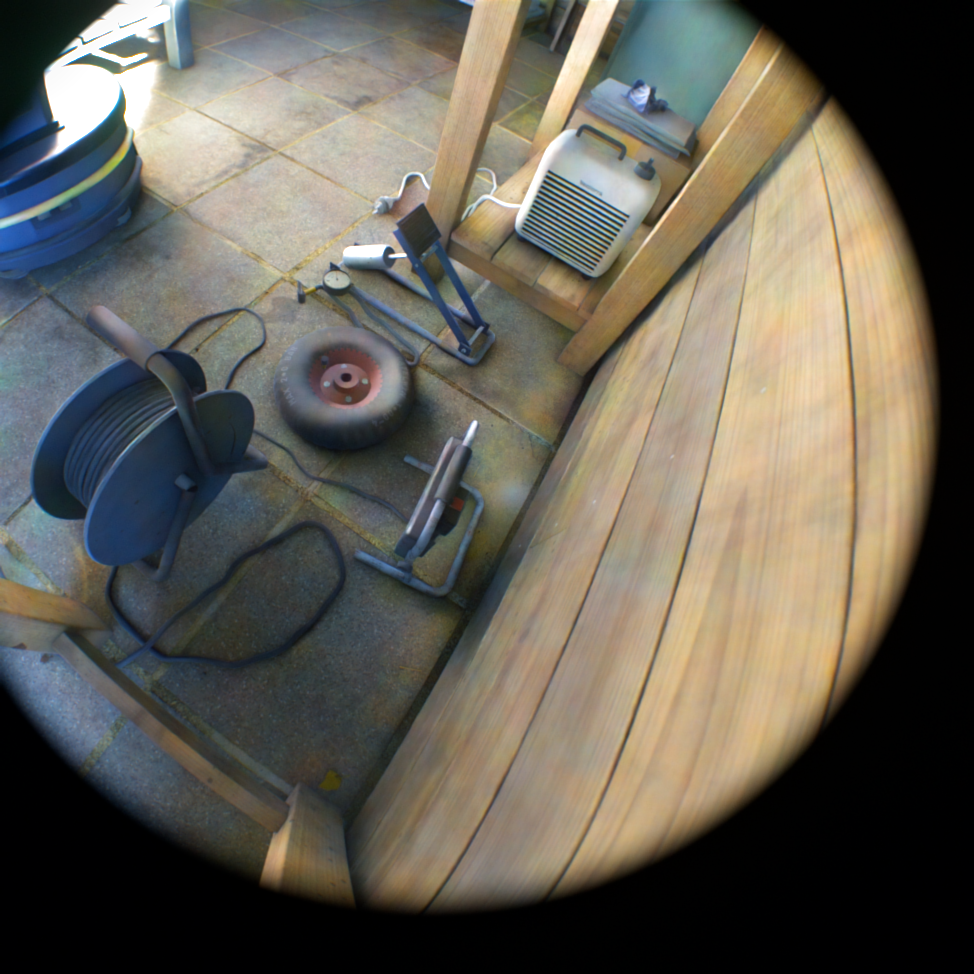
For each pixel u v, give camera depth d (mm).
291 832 362
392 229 1115
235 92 1316
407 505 768
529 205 856
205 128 1189
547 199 821
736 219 597
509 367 968
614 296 811
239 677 591
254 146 1184
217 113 1238
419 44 1775
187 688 568
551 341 1032
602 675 266
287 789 533
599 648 290
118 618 583
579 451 688
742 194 639
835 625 139
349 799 542
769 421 263
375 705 609
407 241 801
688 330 531
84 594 594
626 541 355
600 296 902
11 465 653
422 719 552
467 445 574
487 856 231
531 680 349
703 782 147
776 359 296
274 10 1735
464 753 368
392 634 662
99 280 865
